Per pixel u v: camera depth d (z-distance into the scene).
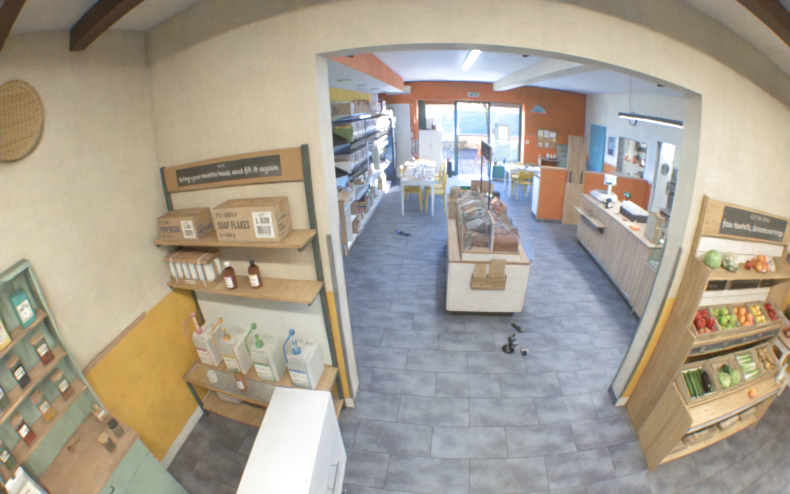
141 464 1.133
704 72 0.914
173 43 1.463
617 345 2.690
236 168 1.732
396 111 9.374
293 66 1.463
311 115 1.566
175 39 1.449
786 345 0.877
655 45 0.983
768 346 1.107
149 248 1.833
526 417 2.178
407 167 7.762
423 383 2.671
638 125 5.210
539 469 1.726
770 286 1.181
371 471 1.907
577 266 4.331
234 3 1.324
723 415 1.020
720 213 1.167
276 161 1.673
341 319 2.098
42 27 0.585
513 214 6.588
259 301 2.130
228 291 1.851
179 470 1.727
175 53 1.493
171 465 1.749
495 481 1.721
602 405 2.082
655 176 4.865
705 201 1.203
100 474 0.831
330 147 1.777
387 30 1.315
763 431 0.901
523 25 1.170
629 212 3.500
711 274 1.207
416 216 6.679
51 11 0.534
